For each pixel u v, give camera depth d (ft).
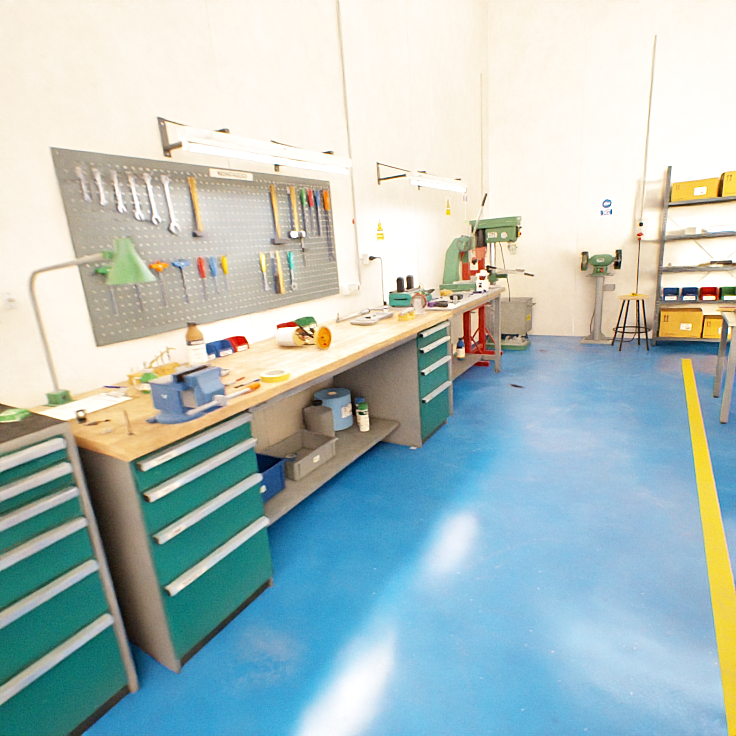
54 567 4.373
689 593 5.949
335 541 7.596
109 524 5.288
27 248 5.923
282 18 9.380
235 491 5.717
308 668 5.325
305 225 10.317
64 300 6.340
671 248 18.053
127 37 6.785
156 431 4.837
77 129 6.311
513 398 13.535
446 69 16.206
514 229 18.264
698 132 16.725
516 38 18.952
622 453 9.743
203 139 6.392
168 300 7.635
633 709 4.583
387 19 12.717
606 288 18.621
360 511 8.398
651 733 4.354
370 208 12.734
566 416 11.915
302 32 9.907
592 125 18.360
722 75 15.997
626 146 17.957
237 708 4.922
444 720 4.625
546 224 20.194
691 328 17.373
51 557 4.344
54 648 4.430
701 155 16.848
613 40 17.315
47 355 5.972
